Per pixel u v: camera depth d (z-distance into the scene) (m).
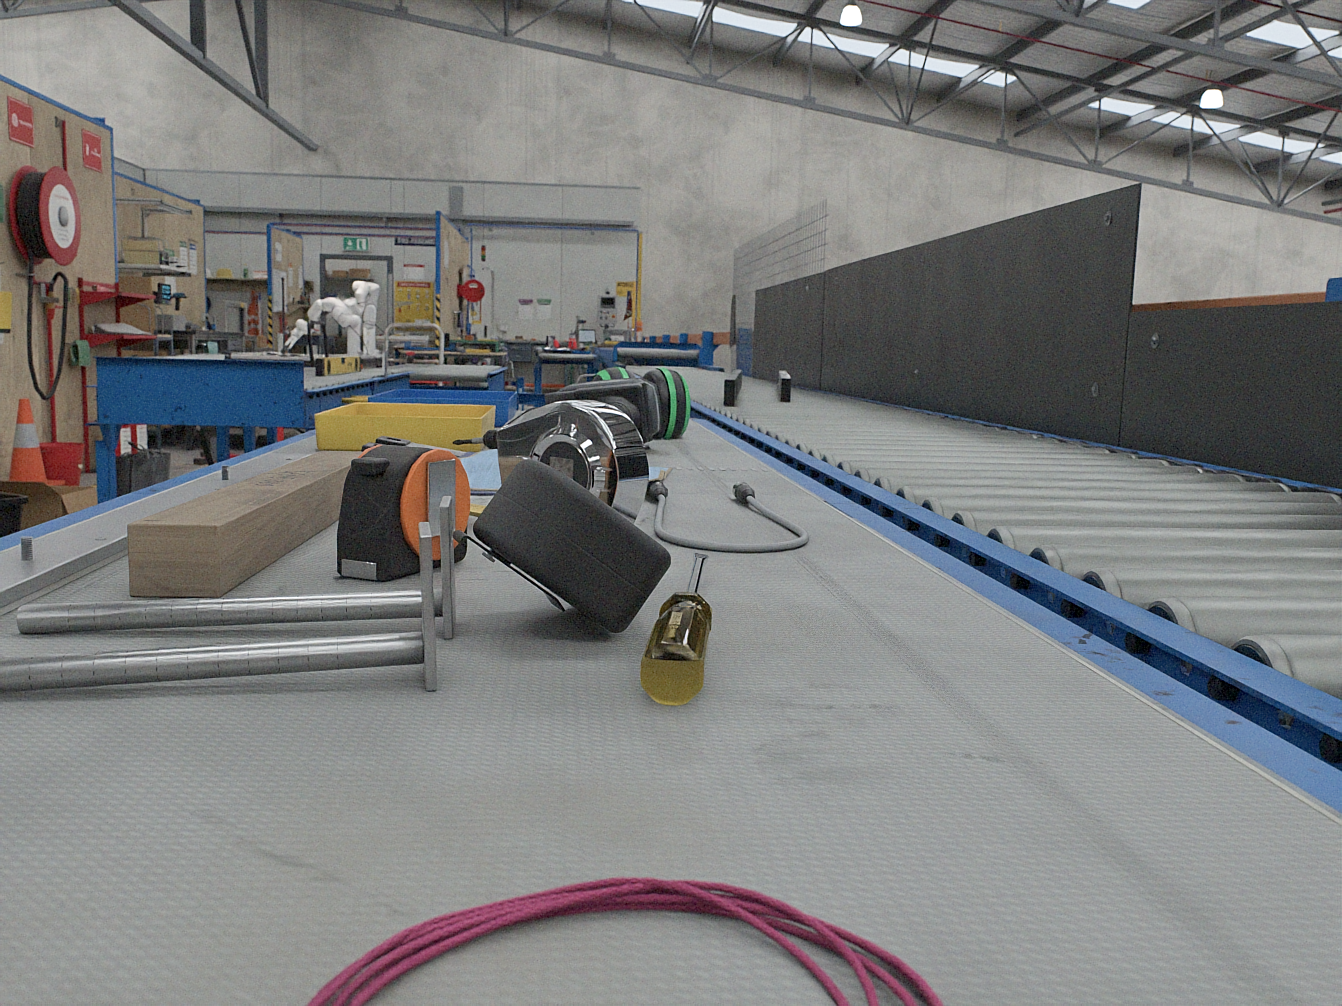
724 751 0.365
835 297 3.896
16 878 0.268
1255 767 0.362
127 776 0.331
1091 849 0.299
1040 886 0.278
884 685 0.442
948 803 0.328
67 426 7.097
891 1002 0.227
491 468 1.010
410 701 0.407
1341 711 0.468
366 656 0.422
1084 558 0.798
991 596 0.639
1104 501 1.071
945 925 0.258
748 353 5.986
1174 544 0.888
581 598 0.481
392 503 0.602
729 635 0.512
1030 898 0.272
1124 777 0.351
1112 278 1.924
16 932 0.244
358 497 0.609
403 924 0.252
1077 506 1.061
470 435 1.291
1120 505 1.066
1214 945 0.252
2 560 0.572
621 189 17.519
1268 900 0.274
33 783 0.324
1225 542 0.893
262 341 12.193
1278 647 0.549
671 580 0.628
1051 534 0.885
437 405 1.536
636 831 0.303
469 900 0.263
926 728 0.392
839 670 0.461
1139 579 0.716
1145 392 1.804
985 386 2.484
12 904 0.256
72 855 0.280
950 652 0.493
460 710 0.398
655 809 0.318
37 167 6.641
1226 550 0.815
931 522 0.960
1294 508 1.080
